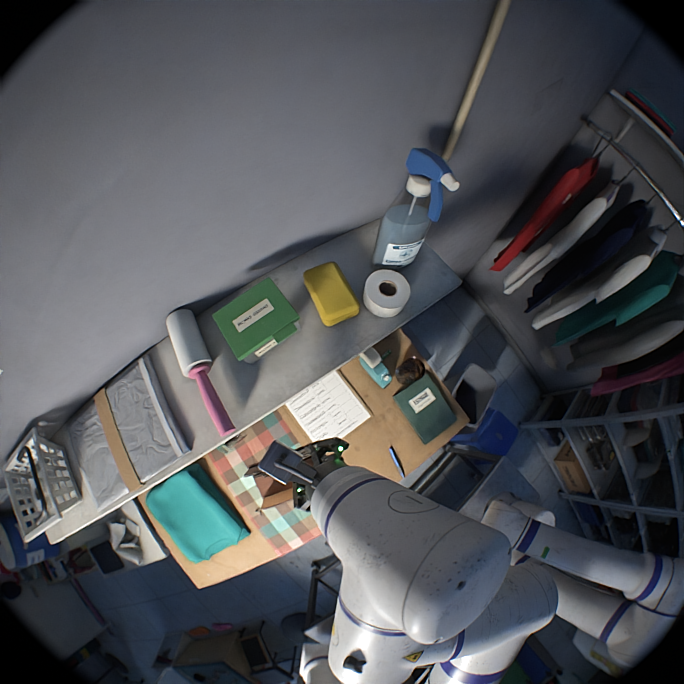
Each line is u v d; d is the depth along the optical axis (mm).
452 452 1363
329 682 234
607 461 963
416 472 1480
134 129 108
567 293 933
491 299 1785
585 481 1147
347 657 93
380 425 801
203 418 329
